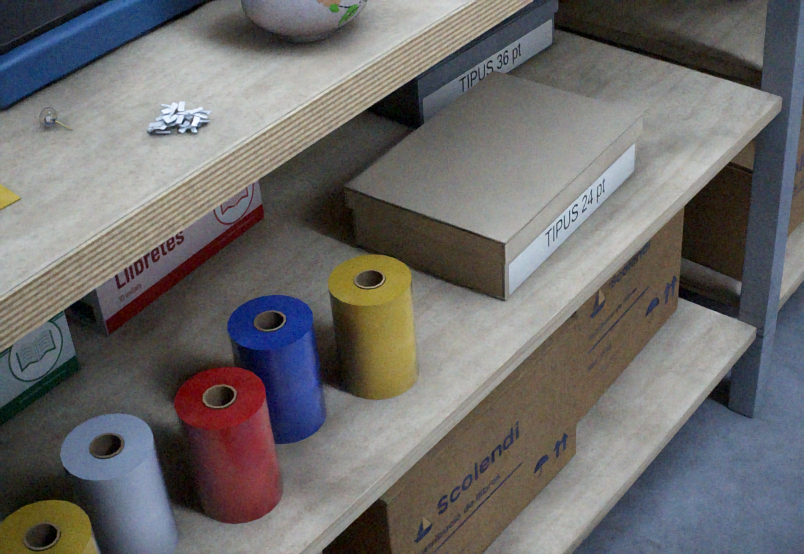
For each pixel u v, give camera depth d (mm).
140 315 1178
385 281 1041
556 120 1296
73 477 875
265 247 1258
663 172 1337
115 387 1096
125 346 1142
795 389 1781
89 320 1159
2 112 726
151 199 648
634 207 1287
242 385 944
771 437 1706
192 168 667
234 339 988
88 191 652
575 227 1253
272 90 731
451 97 1449
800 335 1875
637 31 1604
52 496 991
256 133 697
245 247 1260
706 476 1654
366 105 764
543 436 1389
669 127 1411
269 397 1005
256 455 936
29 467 1018
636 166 1349
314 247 1255
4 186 660
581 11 1657
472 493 1295
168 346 1140
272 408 1011
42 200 647
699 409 1759
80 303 1152
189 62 765
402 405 1066
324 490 989
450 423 1061
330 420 1054
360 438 1036
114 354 1133
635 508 1615
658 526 1588
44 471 1014
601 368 1527
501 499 1355
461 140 1272
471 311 1164
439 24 797
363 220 1230
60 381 1101
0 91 717
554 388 1372
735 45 1564
